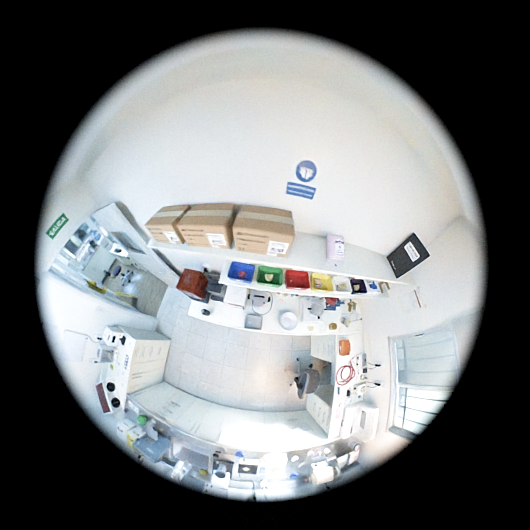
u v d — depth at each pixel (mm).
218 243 512
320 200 473
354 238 612
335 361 913
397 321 629
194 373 1263
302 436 459
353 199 415
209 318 1124
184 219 441
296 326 1142
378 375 574
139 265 1967
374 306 1012
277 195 496
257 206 515
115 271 1570
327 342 1228
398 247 513
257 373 1401
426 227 299
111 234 658
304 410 965
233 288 1125
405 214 337
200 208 494
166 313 1757
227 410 902
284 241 447
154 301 1837
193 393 1050
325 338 1302
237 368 1425
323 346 1245
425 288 392
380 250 628
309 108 170
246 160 370
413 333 405
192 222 428
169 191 482
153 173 369
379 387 475
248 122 240
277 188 466
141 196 476
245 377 1349
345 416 446
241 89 133
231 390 1196
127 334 745
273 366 1479
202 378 1241
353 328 1102
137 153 245
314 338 1593
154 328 1514
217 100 159
